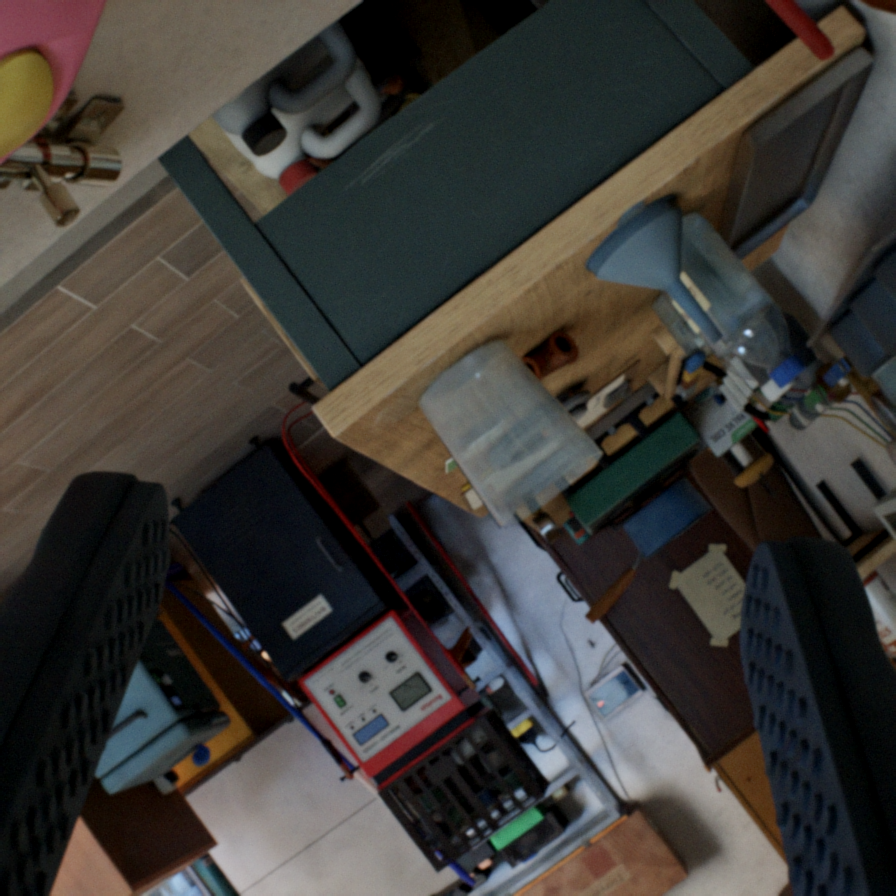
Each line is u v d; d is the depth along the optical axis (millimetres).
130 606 145
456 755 4019
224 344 3349
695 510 2451
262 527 4144
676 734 7152
